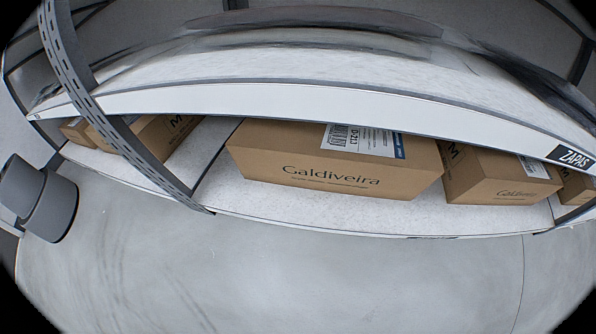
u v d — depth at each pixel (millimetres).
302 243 459
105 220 453
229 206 434
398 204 433
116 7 286
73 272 252
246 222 501
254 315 305
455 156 428
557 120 98
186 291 334
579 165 85
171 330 222
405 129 123
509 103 102
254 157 387
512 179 289
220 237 464
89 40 405
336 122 130
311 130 392
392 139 373
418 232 376
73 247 332
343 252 439
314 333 268
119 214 480
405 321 271
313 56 139
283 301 340
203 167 519
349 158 338
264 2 367
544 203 370
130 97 134
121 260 360
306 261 423
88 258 325
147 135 442
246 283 373
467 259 378
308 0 353
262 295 350
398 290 347
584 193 237
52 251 270
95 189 544
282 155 362
